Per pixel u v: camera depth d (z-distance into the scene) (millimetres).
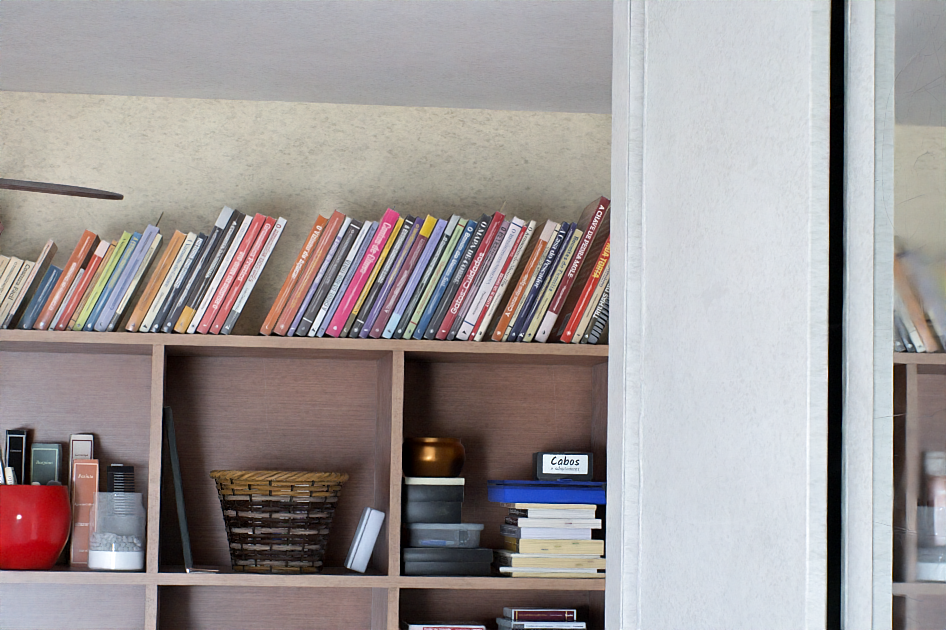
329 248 3970
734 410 2191
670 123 2530
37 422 3884
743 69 2192
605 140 4044
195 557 3900
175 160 3949
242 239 3670
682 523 2411
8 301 3685
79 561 3716
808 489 1918
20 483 3789
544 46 3428
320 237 3766
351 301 3659
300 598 3917
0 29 3374
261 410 3932
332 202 3977
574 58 3521
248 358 3935
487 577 3629
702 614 2305
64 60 3618
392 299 3669
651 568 2568
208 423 3919
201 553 3902
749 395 2133
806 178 1944
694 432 2365
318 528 3657
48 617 3863
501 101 3933
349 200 3980
